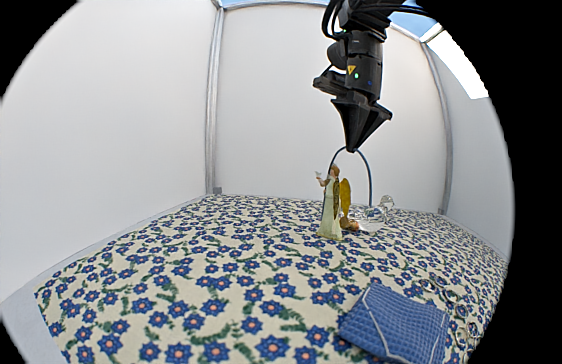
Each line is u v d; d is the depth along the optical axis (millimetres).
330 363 70
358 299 114
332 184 260
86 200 195
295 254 222
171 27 238
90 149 187
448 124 269
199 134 549
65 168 145
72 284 109
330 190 264
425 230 267
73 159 157
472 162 173
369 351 64
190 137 497
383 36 80
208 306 131
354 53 122
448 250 156
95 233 216
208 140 600
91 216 207
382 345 62
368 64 117
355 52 119
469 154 183
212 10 356
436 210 430
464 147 208
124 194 282
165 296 136
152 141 339
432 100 289
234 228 314
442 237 212
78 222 180
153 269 175
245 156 608
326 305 127
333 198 256
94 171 204
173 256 209
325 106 483
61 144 127
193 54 387
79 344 51
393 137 435
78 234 179
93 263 160
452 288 75
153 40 215
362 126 173
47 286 83
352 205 514
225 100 562
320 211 434
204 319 116
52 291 82
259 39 443
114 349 65
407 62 270
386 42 269
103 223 234
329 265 191
